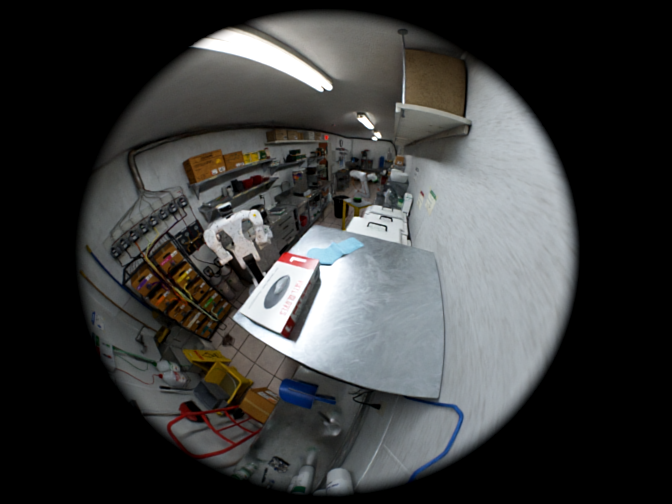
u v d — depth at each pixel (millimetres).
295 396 566
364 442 260
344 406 523
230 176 1635
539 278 69
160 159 689
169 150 733
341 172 5149
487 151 190
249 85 462
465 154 310
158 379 413
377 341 297
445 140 465
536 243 82
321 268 487
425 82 217
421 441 99
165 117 338
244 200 2031
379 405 392
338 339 308
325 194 5516
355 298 395
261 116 1259
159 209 878
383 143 5472
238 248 1202
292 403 497
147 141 446
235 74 296
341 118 1834
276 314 297
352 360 267
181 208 1131
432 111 263
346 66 373
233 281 1984
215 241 991
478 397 82
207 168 1094
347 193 5566
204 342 1245
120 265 533
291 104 1019
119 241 503
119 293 503
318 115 1611
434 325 304
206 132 977
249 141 1647
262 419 632
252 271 1436
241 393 897
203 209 1352
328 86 558
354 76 484
